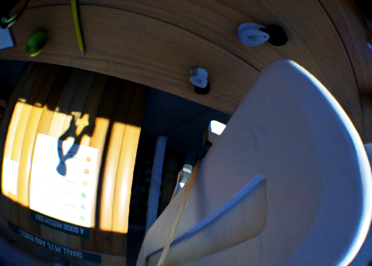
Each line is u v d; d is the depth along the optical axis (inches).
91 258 40.06
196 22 6.33
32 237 29.56
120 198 51.27
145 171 251.34
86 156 48.33
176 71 10.35
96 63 9.51
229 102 13.41
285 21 4.91
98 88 53.94
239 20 5.76
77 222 41.78
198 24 6.44
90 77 52.87
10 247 40.62
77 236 40.38
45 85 43.06
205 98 13.34
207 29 6.69
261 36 5.78
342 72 6.04
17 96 35.41
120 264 44.60
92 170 48.49
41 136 40.74
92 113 51.73
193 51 8.39
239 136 2.29
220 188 2.28
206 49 8.10
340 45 4.31
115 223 48.38
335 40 4.25
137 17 6.07
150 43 7.94
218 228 2.05
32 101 39.67
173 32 7.10
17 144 34.57
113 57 9.04
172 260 2.96
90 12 5.19
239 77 10.05
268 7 4.52
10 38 3.63
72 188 43.81
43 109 42.20
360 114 8.93
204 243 2.18
